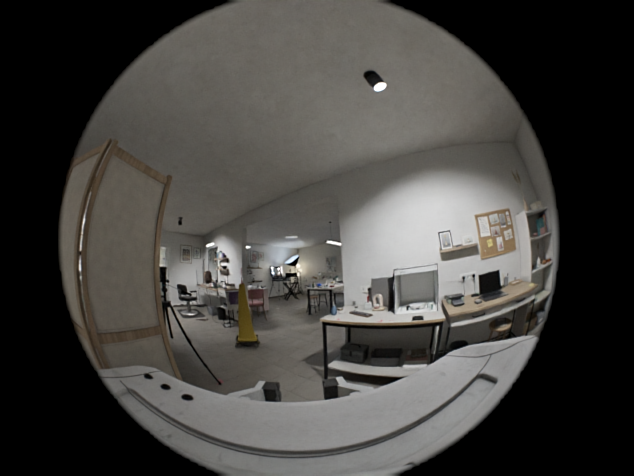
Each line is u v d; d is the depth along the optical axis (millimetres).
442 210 1394
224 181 2145
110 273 244
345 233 2108
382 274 1764
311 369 1561
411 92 761
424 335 1321
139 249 418
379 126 1277
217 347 1944
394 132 1325
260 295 3804
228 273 3802
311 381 1299
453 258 1275
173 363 419
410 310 1228
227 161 1710
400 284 1566
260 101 970
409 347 1392
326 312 4433
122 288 294
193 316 3317
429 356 1038
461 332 1030
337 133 1436
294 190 2696
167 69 283
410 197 1640
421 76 549
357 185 2067
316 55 571
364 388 62
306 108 1106
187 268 4607
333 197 2335
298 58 595
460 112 711
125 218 340
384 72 643
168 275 3961
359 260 1956
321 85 858
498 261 867
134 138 713
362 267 1922
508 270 738
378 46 408
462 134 990
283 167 2018
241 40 344
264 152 1672
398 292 1439
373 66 611
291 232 5659
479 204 1078
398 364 1118
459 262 1222
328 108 1108
